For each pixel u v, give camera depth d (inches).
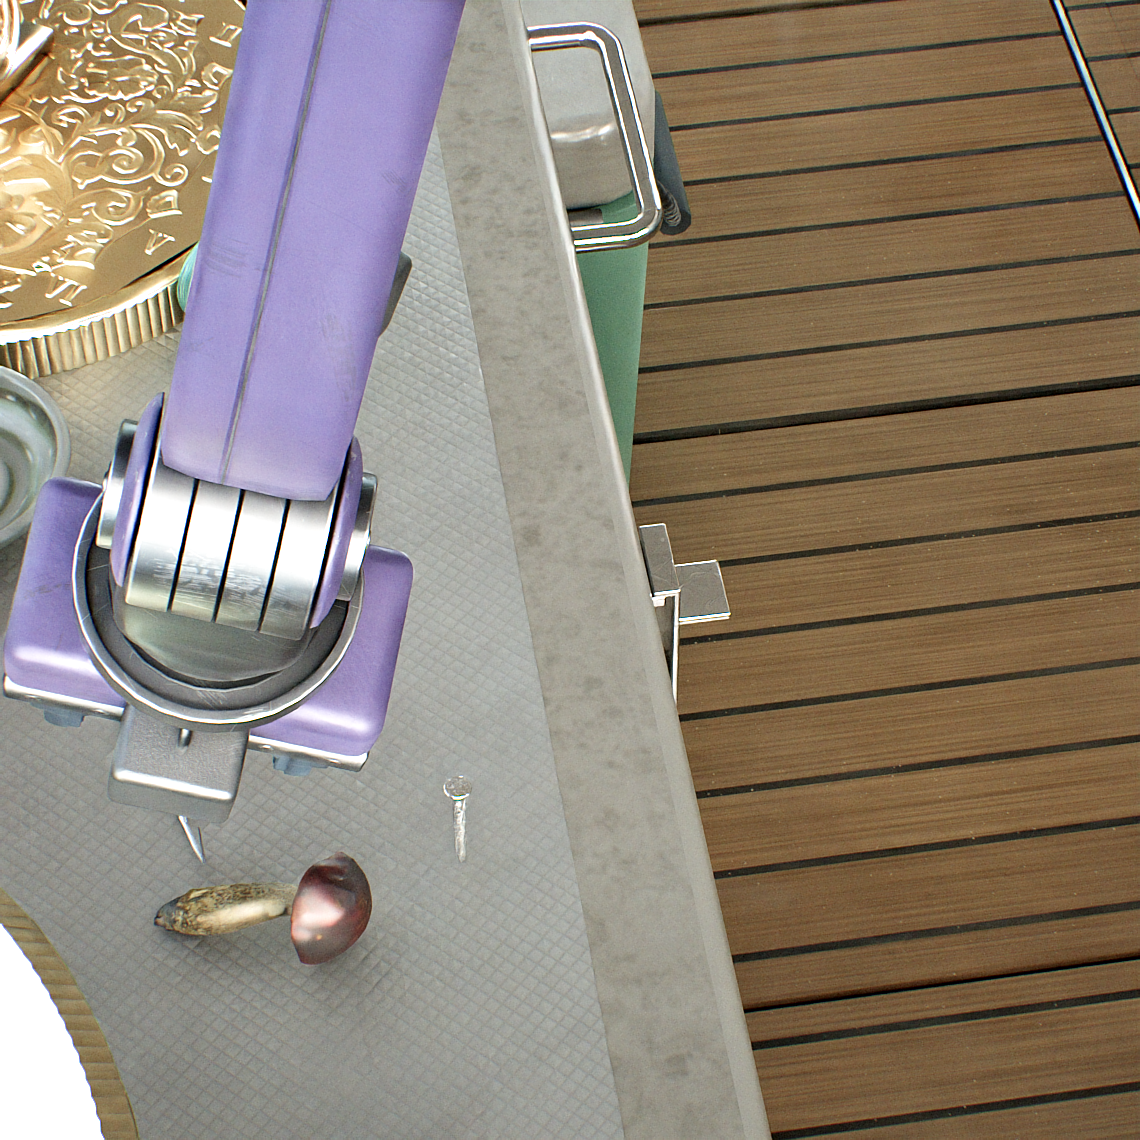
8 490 43.25
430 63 22.55
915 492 76.91
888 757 71.61
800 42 88.00
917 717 72.36
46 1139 31.01
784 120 85.86
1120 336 80.39
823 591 74.86
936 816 70.52
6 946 31.42
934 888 69.25
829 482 77.14
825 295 81.41
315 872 37.80
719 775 71.30
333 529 26.83
